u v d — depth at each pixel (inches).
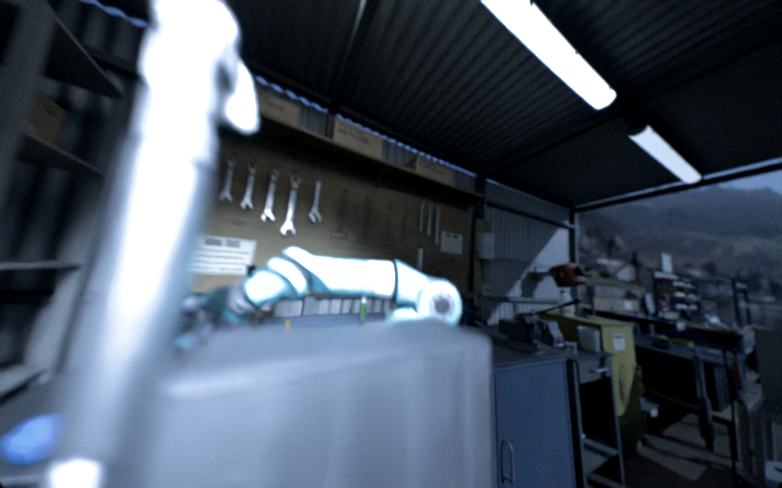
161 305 7.43
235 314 14.55
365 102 56.25
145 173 7.37
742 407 63.62
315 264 14.13
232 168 41.92
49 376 31.91
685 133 66.58
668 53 45.86
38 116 28.51
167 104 7.87
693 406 85.88
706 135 67.40
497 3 33.72
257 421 4.56
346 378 5.42
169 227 7.54
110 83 33.97
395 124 63.69
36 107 28.18
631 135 60.17
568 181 93.07
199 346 5.66
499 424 38.26
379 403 5.79
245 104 10.93
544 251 104.35
